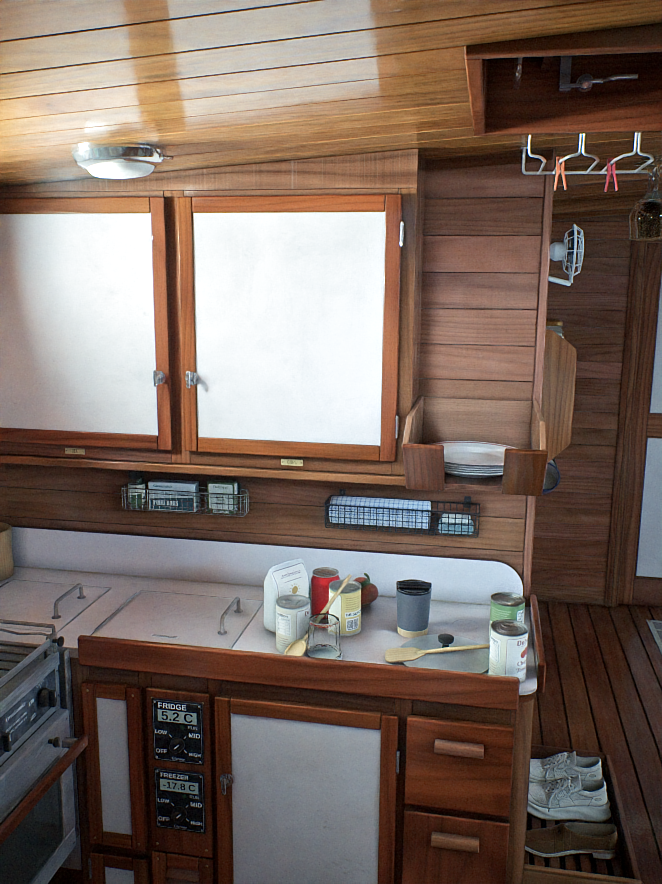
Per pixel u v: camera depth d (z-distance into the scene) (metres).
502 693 1.690
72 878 2.016
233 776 1.856
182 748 1.855
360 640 1.935
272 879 1.888
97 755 1.910
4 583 2.256
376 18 0.891
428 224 2.011
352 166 1.815
